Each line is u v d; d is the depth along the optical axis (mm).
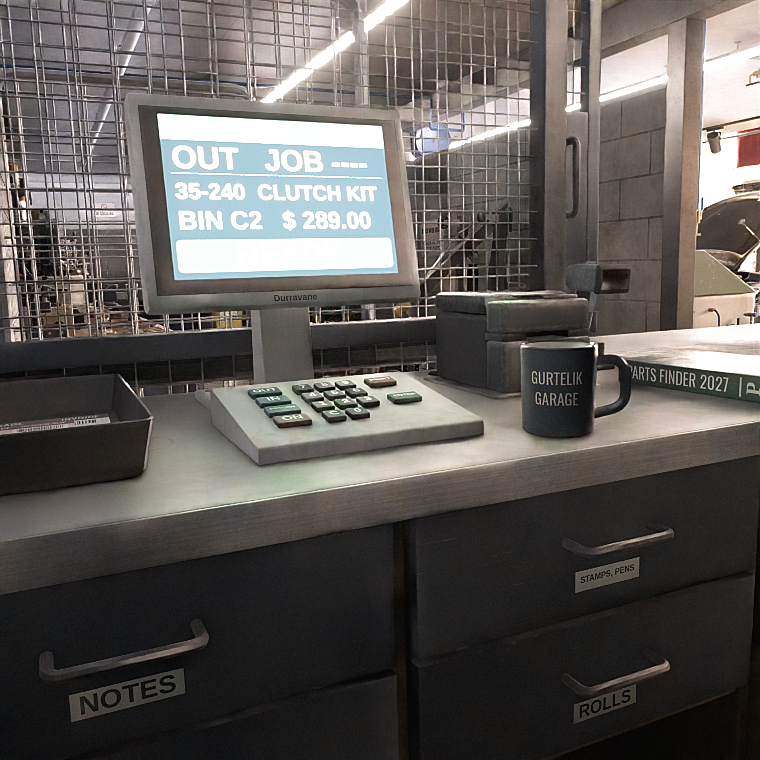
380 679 672
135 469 661
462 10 4039
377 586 658
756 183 9161
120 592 565
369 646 662
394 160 1026
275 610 620
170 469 692
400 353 1386
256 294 932
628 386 773
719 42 4778
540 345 824
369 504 637
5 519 563
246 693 618
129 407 805
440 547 681
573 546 725
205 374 1238
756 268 11147
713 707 948
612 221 4233
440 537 679
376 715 675
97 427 634
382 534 654
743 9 4151
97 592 557
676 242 3810
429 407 832
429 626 687
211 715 608
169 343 1118
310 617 634
